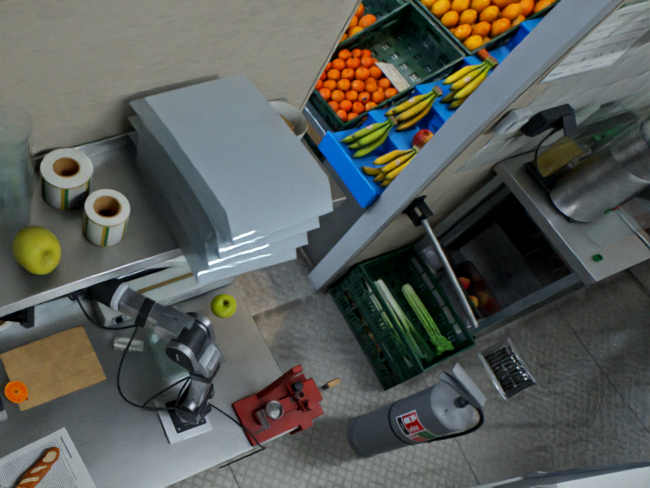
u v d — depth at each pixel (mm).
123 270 794
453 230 2174
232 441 1284
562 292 1838
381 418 1933
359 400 2246
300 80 856
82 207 818
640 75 1381
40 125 759
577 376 2309
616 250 1505
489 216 2226
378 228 1869
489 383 2286
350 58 1908
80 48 641
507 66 1176
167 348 924
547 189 1562
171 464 1264
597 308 2452
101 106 765
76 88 710
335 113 1901
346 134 1897
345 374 2287
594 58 1149
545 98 1276
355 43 1941
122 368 1344
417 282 2230
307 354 2317
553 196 1550
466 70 1637
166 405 1297
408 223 1943
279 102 852
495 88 1224
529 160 1633
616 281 2517
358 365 2304
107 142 837
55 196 783
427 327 2168
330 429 2199
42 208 816
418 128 1807
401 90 1853
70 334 1368
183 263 1229
